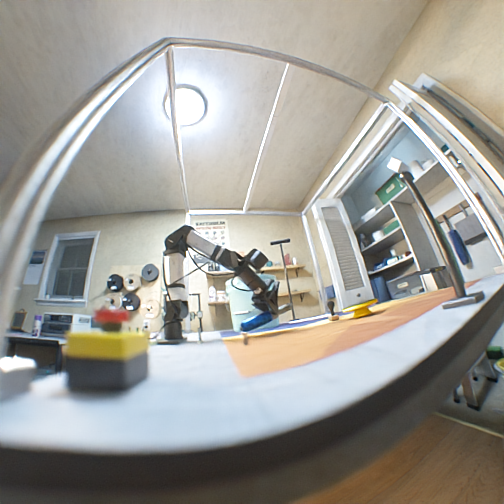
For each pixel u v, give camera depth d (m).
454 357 0.105
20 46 0.402
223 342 0.483
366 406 0.078
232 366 0.209
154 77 0.834
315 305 2.096
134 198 1.914
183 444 0.057
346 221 1.642
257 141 1.502
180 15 0.551
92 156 1.238
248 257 0.625
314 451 0.064
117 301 1.589
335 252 1.507
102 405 0.083
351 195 2.431
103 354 0.117
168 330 0.539
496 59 0.312
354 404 0.078
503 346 0.652
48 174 0.114
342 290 1.367
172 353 0.322
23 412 0.052
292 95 1.103
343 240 1.568
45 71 0.553
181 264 0.655
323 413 0.075
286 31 0.685
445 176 1.062
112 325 0.148
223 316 1.857
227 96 1.072
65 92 0.704
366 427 0.072
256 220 2.438
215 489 0.053
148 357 0.173
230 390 0.127
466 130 0.483
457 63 0.448
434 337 0.125
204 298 1.898
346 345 0.212
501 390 0.530
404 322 0.234
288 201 2.463
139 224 2.091
